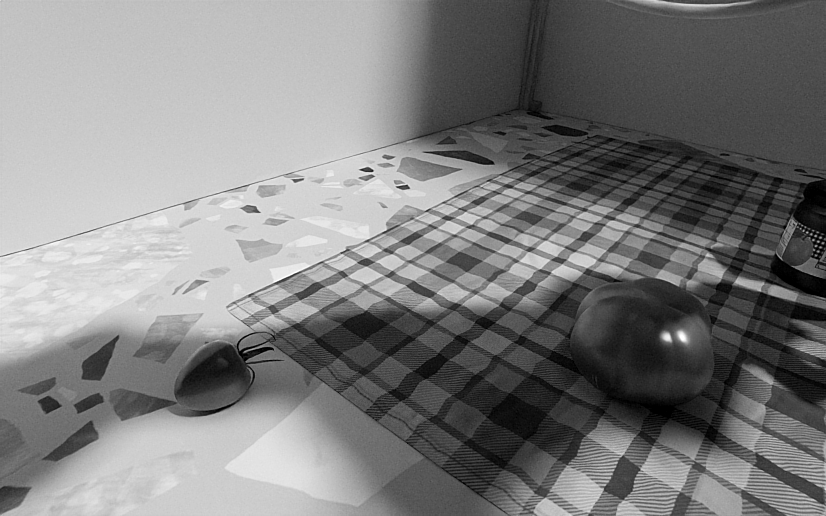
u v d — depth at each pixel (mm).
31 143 375
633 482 228
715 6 192
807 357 314
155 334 311
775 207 545
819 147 672
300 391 273
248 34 480
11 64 353
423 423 255
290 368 289
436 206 508
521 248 432
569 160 663
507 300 359
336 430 250
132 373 279
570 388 282
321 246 423
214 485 220
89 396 262
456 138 743
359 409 263
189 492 216
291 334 315
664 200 548
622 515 213
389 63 639
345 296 355
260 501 214
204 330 317
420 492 221
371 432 250
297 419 256
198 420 252
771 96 686
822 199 361
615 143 748
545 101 919
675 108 775
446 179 583
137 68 414
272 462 232
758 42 675
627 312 261
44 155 384
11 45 350
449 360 299
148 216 462
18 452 231
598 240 452
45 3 355
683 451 243
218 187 514
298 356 297
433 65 708
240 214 474
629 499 220
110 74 400
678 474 232
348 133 627
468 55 762
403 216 485
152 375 279
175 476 222
